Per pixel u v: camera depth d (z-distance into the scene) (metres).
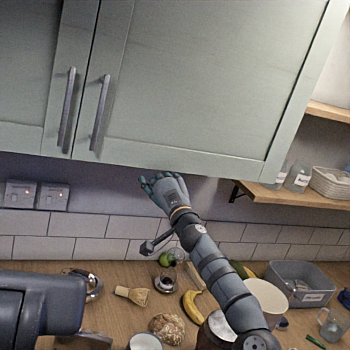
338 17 0.916
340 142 1.552
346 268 1.882
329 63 1.348
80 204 1.243
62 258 1.305
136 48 0.783
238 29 0.845
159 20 0.774
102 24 0.730
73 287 0.437
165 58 0.815
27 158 1.109
